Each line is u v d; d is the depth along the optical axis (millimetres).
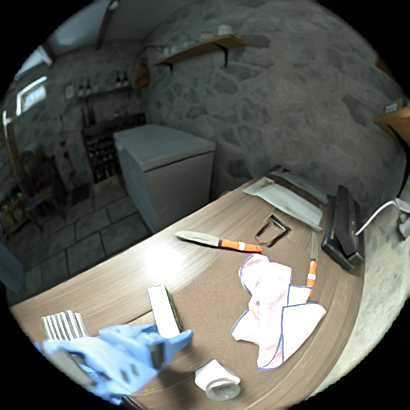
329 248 268
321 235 339
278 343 120
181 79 991
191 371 98
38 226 890
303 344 114
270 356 107
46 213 1210
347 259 223
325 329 122
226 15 339
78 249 992
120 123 1833
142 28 704
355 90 208
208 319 185
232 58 584
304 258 281
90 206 1480
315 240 311
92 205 1498
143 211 1191
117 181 1802
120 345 58
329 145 464
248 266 269
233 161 1006
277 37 310
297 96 472
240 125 824
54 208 1327
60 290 147
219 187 1250
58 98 799
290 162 679
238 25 374
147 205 909
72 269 808
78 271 822
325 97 362
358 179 386
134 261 263
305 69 348
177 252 295
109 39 681
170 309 145
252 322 167
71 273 773
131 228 1320
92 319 135
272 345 122
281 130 638
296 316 160
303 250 300
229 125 888
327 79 296
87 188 1712
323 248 285
